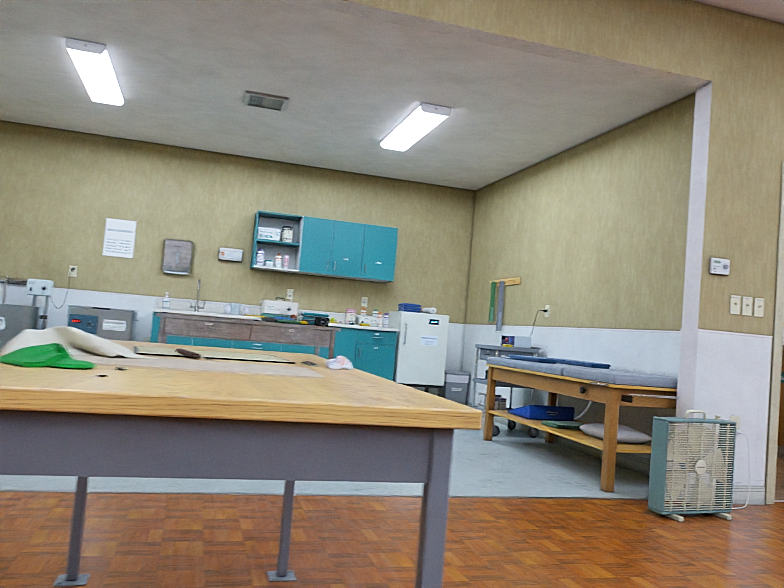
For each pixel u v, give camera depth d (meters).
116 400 0.841
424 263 8.254
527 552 2.812
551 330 6.325
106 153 7.283
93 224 7.226
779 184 4.279
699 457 3.684
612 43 3.967
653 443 3.675
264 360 1.710
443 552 0.986
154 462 0.886
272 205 7.761
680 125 4.860
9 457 0.839
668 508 3.671
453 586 2.359
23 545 2.410
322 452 0.948
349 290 7.983
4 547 2.375
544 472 4.599
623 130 5.531
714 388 4.086
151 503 3.072
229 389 0.981
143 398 0.850
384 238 7.781
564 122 5.611
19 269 7.015
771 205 4.256
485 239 8.029
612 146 5.661
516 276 7.149
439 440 0.989
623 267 5.354
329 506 3.273
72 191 7.178
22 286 7.011
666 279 4.847
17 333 6.536
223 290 7.581
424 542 0.982
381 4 3.578
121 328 6.723
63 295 7.117
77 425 0.862
